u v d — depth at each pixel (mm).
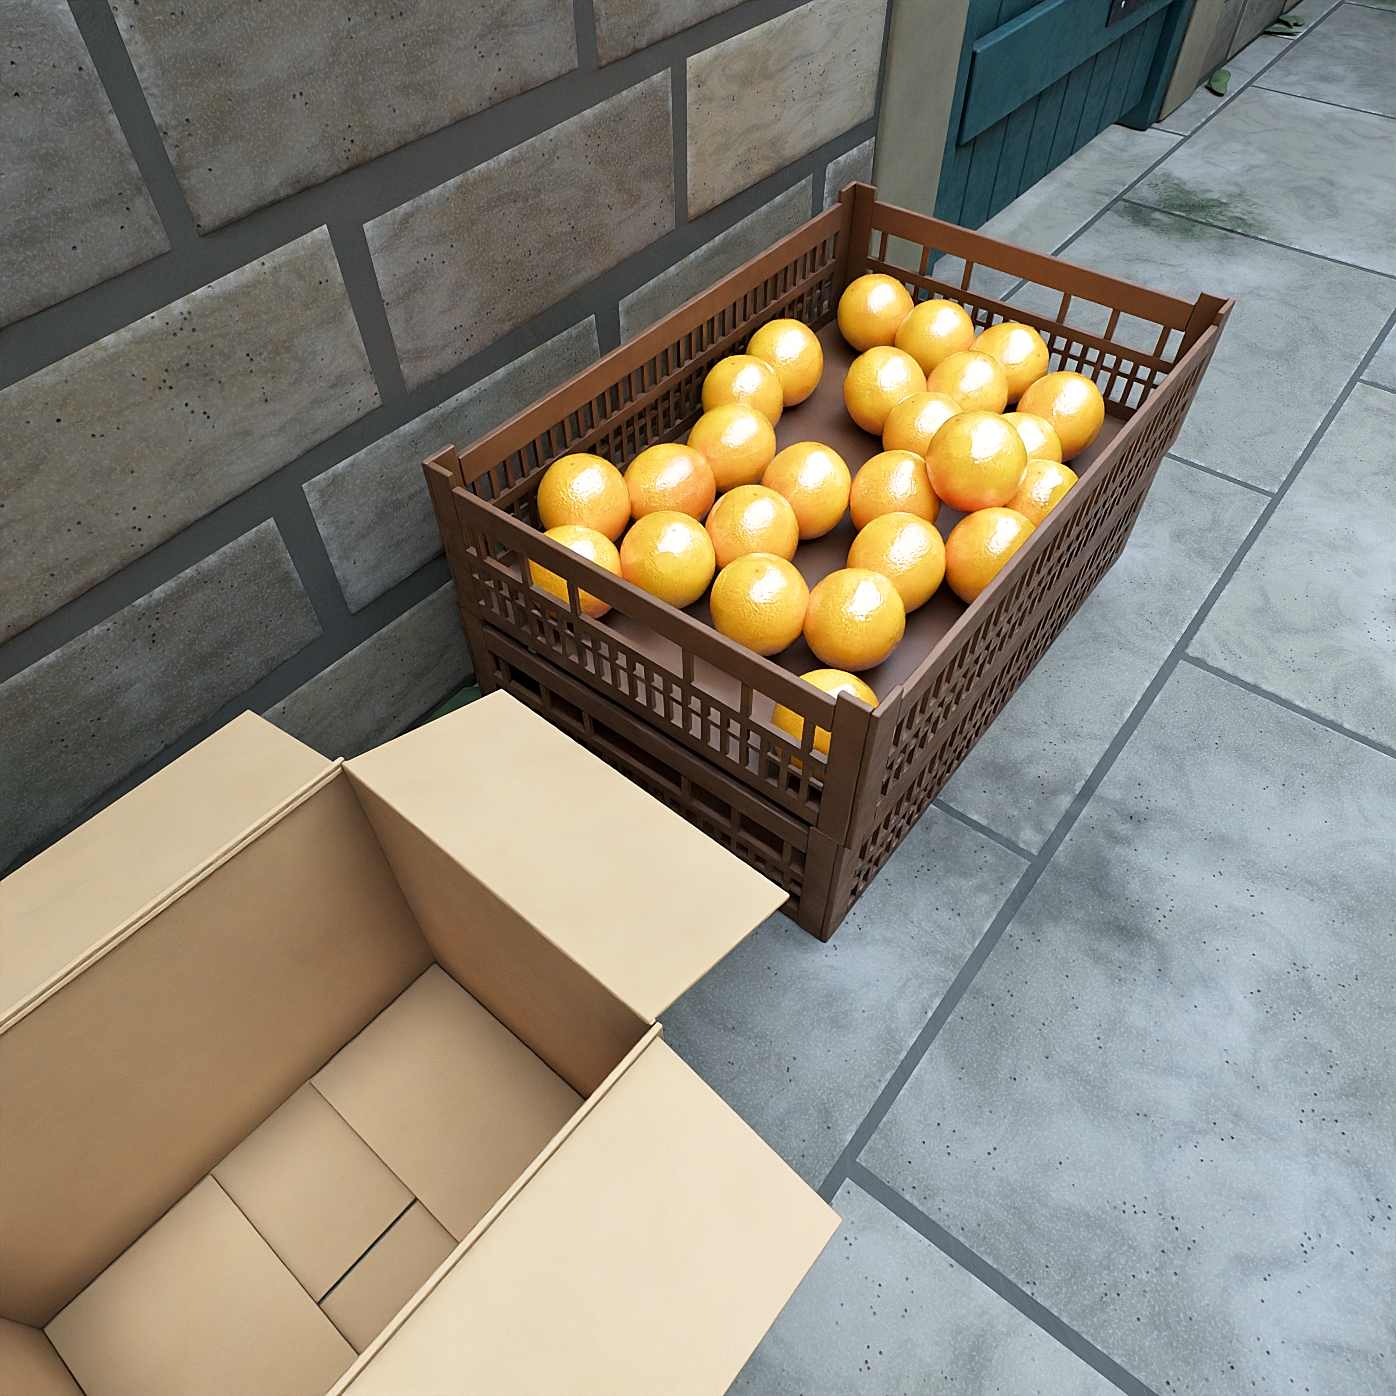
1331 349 1391
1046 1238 690
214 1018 633
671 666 715
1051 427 897
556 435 924
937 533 809
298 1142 728
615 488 835
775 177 1006
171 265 578
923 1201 706
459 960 739
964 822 906
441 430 806
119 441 601
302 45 576
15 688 624
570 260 831
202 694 742
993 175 1470
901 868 875
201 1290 665
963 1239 690
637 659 730
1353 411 1299
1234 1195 706
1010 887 863
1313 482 1207
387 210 673
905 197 1220
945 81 1163
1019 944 829
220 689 754
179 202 565
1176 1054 770
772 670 632
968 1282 674
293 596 767
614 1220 459
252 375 650
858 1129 738
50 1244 619
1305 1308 662
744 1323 453
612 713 811
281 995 675
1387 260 1545
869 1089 754
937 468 813
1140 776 936
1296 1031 781
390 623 869
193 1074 644
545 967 573
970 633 679
